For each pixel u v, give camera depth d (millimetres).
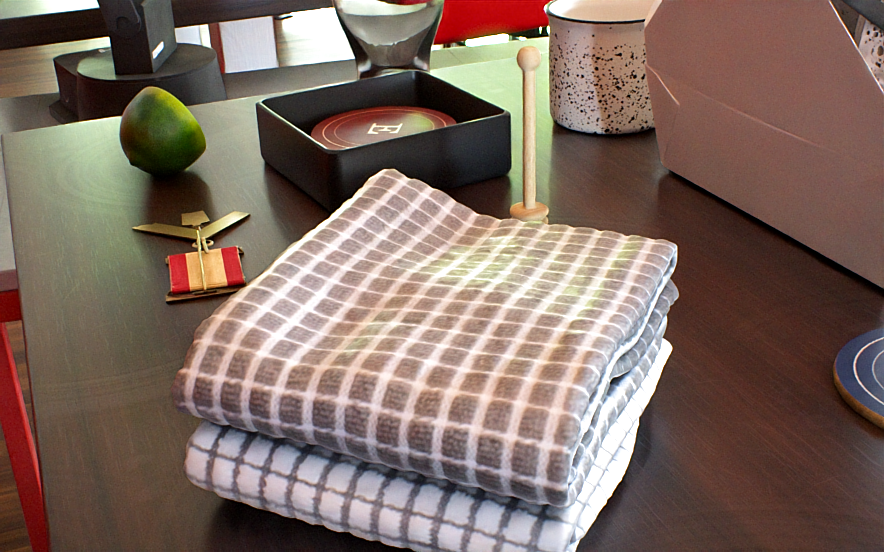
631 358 429
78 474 450
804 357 505
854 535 397
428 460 364
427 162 684
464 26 2174
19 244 656
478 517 372
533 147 587
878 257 549
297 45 5239
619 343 392
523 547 367
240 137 809
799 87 563
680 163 695
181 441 467
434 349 386
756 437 452
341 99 777
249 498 402
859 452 440
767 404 473
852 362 489
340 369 379
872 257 555
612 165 727
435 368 376
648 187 691
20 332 2838
